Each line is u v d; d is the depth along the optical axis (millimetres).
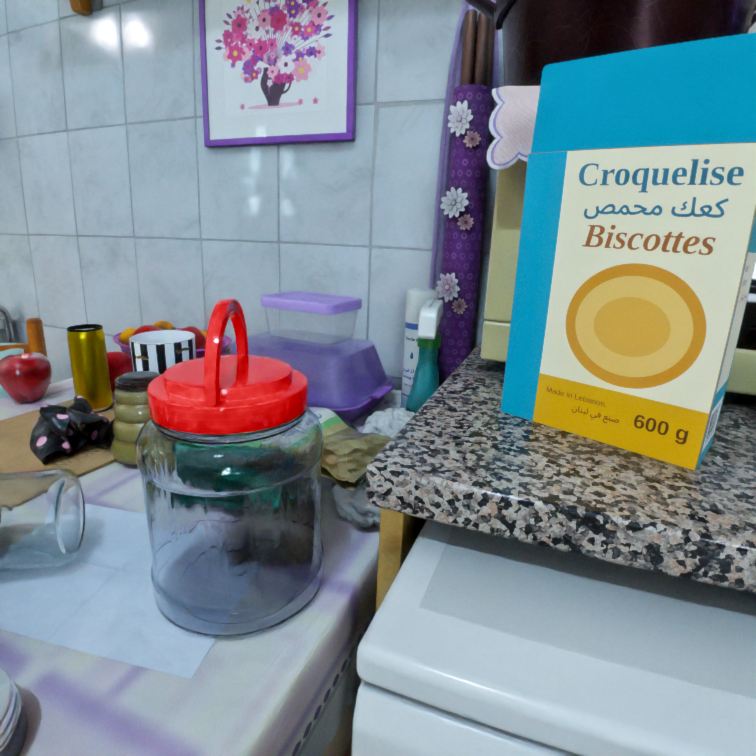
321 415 554
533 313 371
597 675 216
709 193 277
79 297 1231
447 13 753
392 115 828
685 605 259
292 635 354
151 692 300
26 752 254
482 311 859
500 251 483
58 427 577
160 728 277
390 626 242
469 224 762
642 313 317
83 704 288
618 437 343
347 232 914
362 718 232
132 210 1094
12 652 319
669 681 212
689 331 299
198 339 919
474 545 310
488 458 321
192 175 1009
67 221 1180
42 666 311
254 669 323
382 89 822
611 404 342
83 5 974
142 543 447
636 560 257
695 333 297
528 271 368
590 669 219
